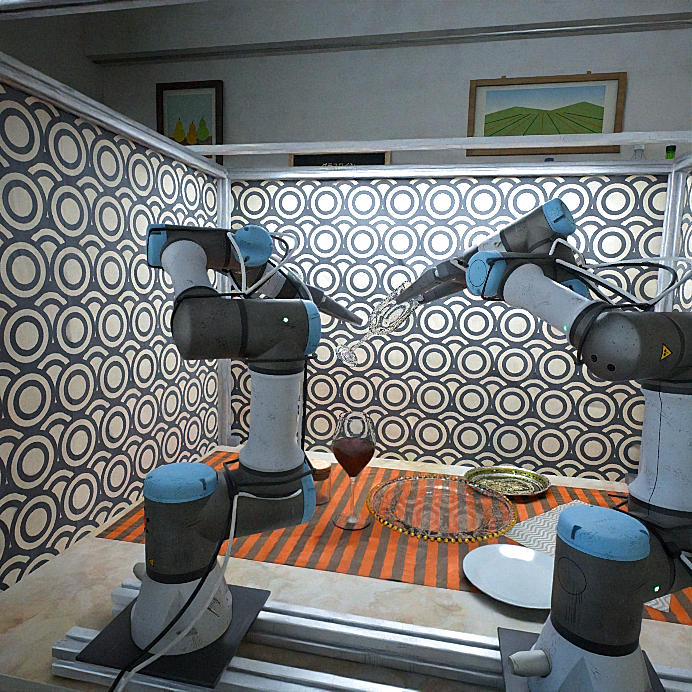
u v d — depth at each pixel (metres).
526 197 1.292
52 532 0.891
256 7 2.026
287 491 0.670
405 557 0.924
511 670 0.552
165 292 1.202
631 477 1.290
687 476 0.565
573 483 1.304
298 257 1.434
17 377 0.802
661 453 0.577
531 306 0.640
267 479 0.656
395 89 2.066
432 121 2.050
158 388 1.194
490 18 1.854
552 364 1.325
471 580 0.831
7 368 0.783
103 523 1.025
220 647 0.626
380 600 0.802
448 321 1.368
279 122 2.180
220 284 1.462
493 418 1.372
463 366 1.373
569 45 1.917
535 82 1.938
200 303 0.590
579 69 1.919
